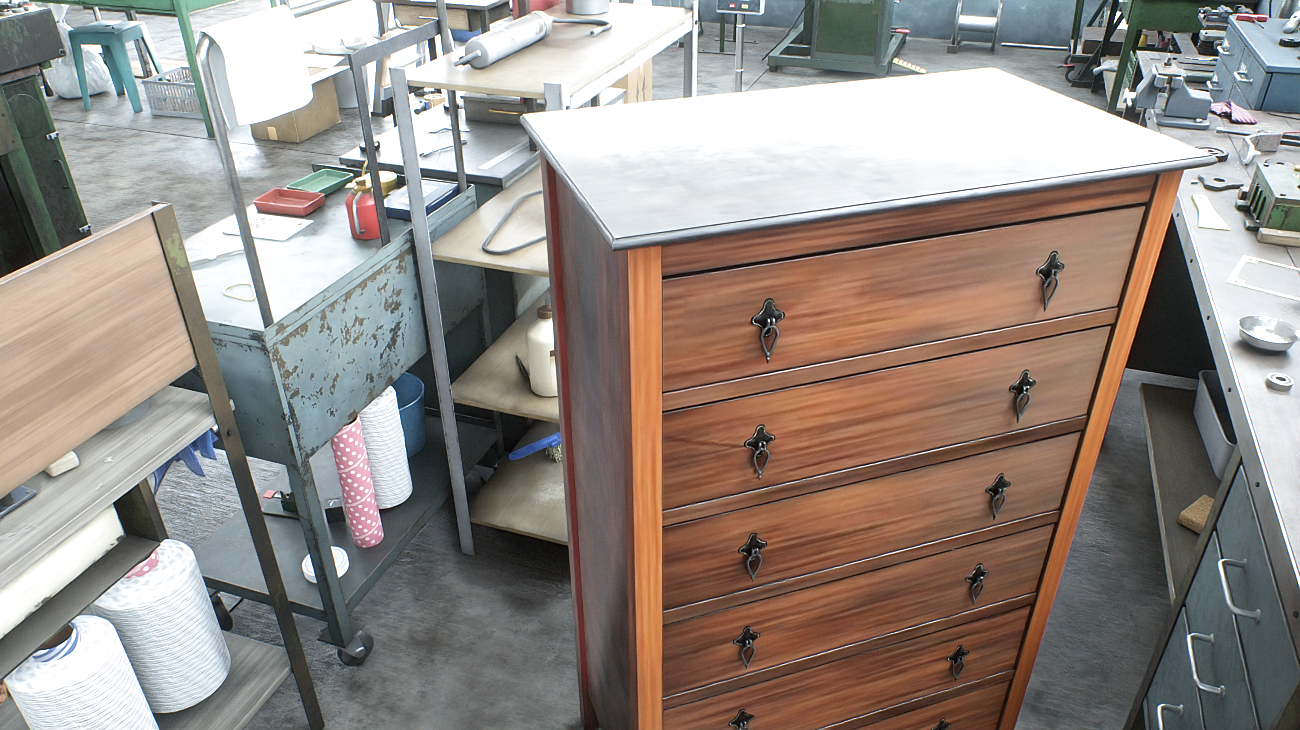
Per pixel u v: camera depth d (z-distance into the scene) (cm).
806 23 647.8
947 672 158.3
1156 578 230.2
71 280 121.2
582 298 127.9
